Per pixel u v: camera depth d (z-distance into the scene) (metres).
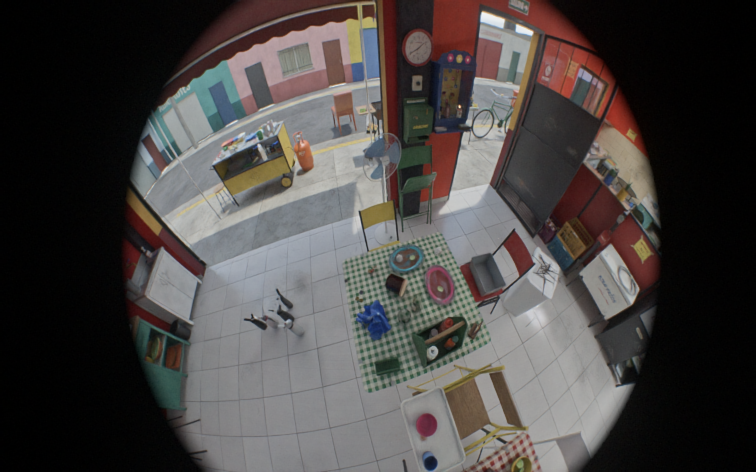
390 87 1.379
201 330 1.669
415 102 1.430
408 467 1.096
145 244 1.232
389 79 1.324
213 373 1.417
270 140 2.544
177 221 2.935
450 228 2.399
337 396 1.425
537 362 1.448
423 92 1.388
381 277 1.223
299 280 2.060
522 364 1.464
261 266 2.178
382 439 1.231
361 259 1.303
